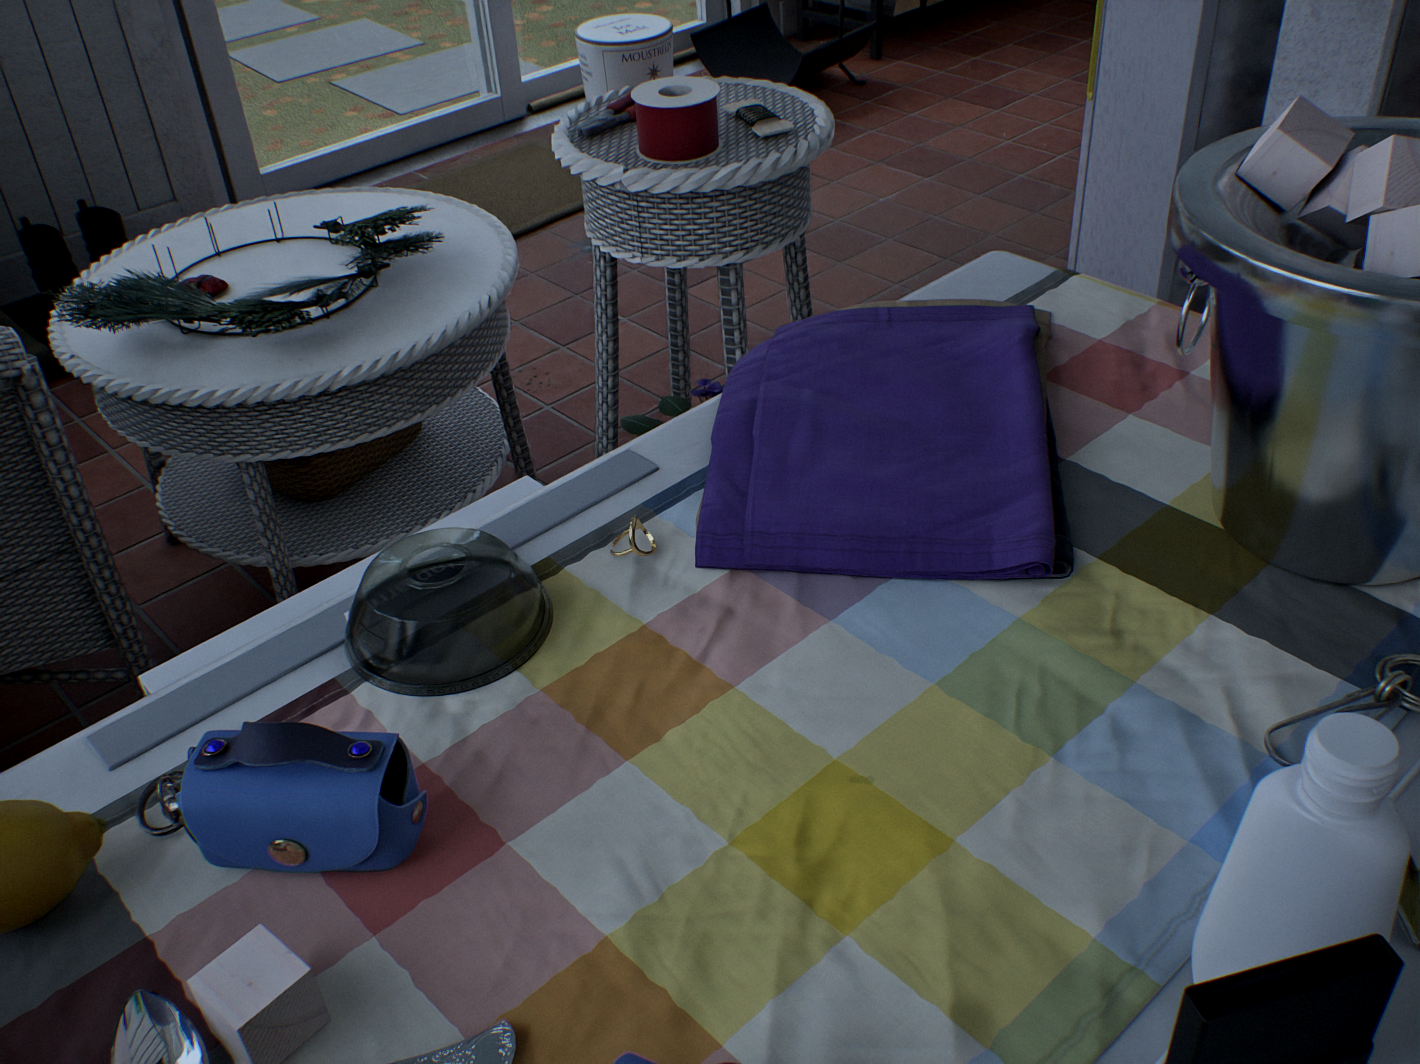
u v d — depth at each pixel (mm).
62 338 1775
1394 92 1701
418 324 1754
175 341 1755
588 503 721
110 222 2802
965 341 814
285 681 623
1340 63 1478
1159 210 1832
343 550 1869
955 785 547
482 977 486
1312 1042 362
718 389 1773
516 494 769
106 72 2872
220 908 518
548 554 690
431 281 1856
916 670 603
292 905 517
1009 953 481
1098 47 2069
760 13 3869
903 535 664
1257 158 600
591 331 2687
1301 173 593
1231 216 568
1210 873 504
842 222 3044
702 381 1803
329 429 1719
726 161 1457
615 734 581
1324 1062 370
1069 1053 449
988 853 518
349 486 1988
